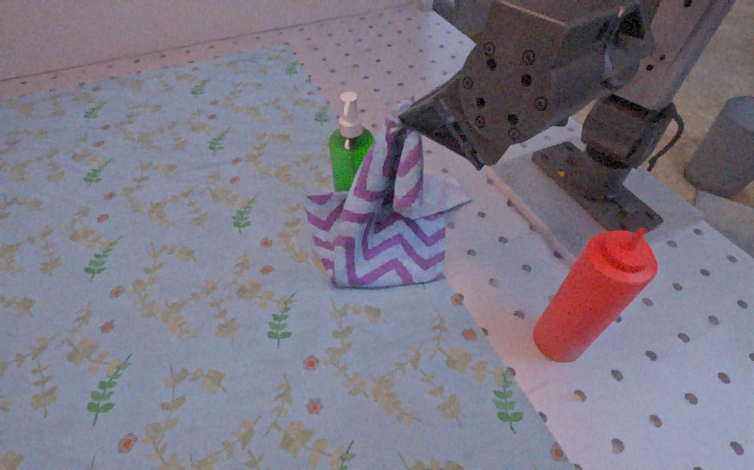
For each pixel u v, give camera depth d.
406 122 0.414
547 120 0.211
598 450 0.383
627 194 0.561
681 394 0.417
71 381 0.418
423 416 0.400
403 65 0.834
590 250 0.333
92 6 0.761
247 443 0.383
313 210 0.531
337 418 0.398
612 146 0.477
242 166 0.631
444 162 0.643
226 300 0.477
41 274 0.501
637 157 0.473
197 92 0.761
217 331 0.455
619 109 0.460
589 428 0.395
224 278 0.500
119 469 0.368
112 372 0.424
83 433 0.387
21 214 0.563
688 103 2.153
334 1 0.944
